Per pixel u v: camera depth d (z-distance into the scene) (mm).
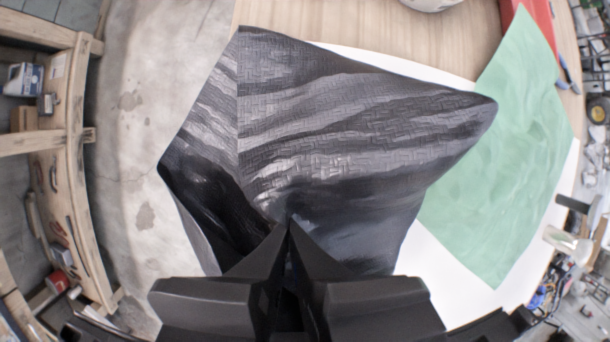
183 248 1061
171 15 835
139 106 920
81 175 817
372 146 99
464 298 197
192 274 1093
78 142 778
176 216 1026
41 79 617
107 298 925
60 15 461
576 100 148
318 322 56
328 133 109
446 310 199
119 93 903
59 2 419
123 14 813
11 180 608
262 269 71
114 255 1086
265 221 140
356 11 145
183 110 929
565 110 153
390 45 150
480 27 142
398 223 152
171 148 157
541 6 109
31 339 278
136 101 915
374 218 149
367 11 144
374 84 116
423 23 145
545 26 115
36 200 764
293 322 97
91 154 962
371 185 102
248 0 143
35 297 612
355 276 62
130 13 816
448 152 90
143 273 1104
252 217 145
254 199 112
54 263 853
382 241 155
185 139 165
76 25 585
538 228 183
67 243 810
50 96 634
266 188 109
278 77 133
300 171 107
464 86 152
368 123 104
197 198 166
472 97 90
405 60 149
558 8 117
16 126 539
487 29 141
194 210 162
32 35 353
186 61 886
